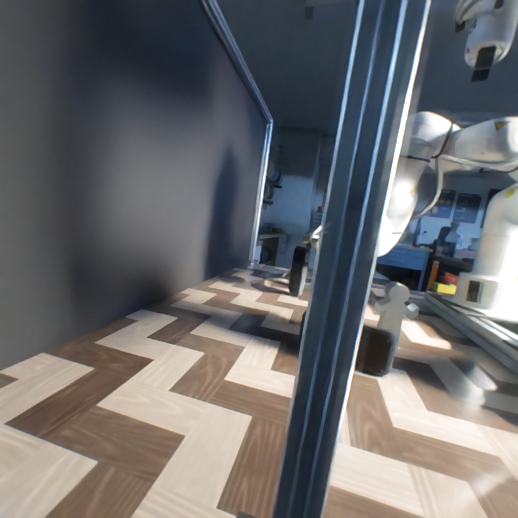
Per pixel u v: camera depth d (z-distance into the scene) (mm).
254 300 634
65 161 305
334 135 3914
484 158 486
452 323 642
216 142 669
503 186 3889
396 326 455
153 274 506
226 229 840
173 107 479
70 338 352
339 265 100
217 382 306
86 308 369
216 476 196
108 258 392
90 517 161
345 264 100
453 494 207
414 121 533
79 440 210
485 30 368
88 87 317
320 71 2362
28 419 223
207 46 554
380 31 89
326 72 2365
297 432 108
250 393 295
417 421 286
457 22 409
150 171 449
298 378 105
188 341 393
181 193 553
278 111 3333
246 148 893
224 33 576
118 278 419
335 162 92
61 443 206
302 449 109
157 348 362
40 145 277
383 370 359
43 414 230
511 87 2224
